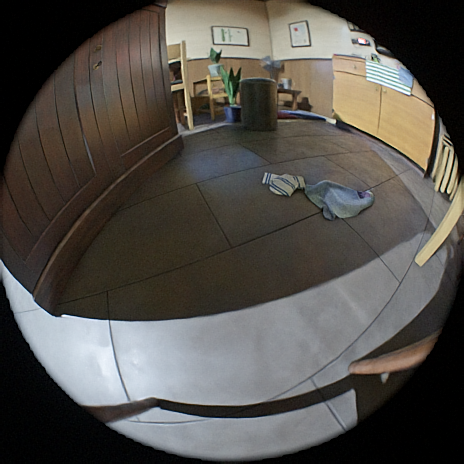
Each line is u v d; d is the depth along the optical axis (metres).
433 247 0.198
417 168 0.702
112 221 0.473
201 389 0.174
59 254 0.283
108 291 0.300
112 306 0.275
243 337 0.240
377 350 0.163
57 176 0.263
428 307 0.160
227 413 0.139
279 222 0.419
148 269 0.344
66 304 0.255
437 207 0.416
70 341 0.187
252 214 0.446
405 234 0.341
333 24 0.542
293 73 1.814
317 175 0.580
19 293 0.210
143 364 0.197
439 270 0.207
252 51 1.761
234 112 1.196
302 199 0.479
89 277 0.323
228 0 0.741
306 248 0.357
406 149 0.716
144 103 0.515
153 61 0.437
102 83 0.278
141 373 0.183
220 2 0.770
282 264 0.335
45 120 0.153
